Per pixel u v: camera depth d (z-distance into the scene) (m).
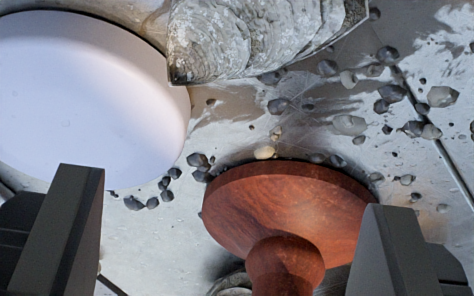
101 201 0.134
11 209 0.124
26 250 0.108
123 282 0.459
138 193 0.385
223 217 0.366
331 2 0.229
